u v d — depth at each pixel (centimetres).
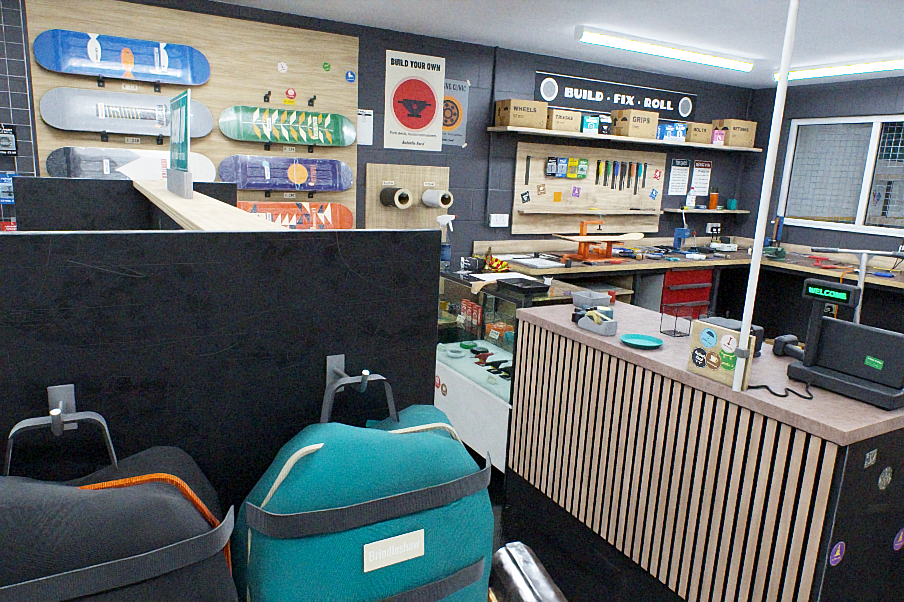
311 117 368.1
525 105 419.0
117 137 325.4
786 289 547.5
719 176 562.2
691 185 546.4
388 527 66.4
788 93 535.2
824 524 159.0
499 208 453.2
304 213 376.9
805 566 163.2
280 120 359.0
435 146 417.9
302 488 63.6
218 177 353.5
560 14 330.3
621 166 499.0
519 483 277.3
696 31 353.7
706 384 185.7
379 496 65.9
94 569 51.6
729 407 180.2
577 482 241.2
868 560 172.2
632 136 469.9
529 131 421.4
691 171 543.2
